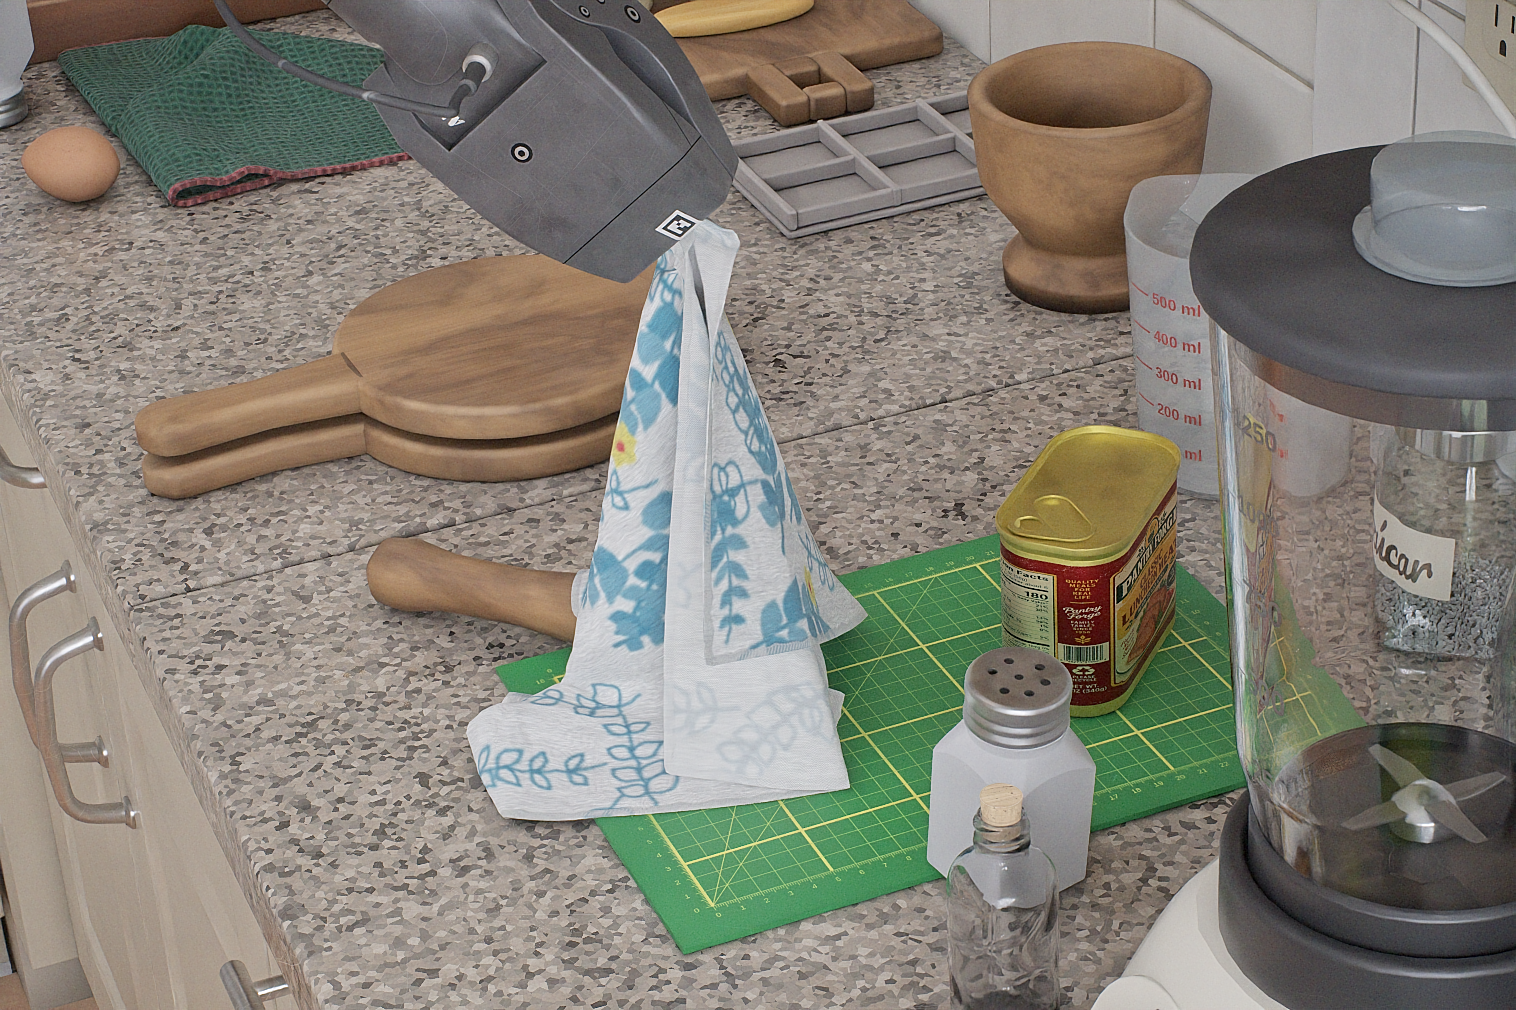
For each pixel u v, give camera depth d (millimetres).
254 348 1694
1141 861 1272
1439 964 957
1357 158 958
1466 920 956
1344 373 856
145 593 1487
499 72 1211
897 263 1741
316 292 1748
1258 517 913
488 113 1222
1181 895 1050
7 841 2499
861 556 1482
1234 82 1696
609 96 1205
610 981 1225
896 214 1792
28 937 2545
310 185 1869
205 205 1852
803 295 1714
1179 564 1455
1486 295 876
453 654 1428
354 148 1903
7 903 2639
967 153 1834
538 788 1325
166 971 2019
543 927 1256
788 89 1907
